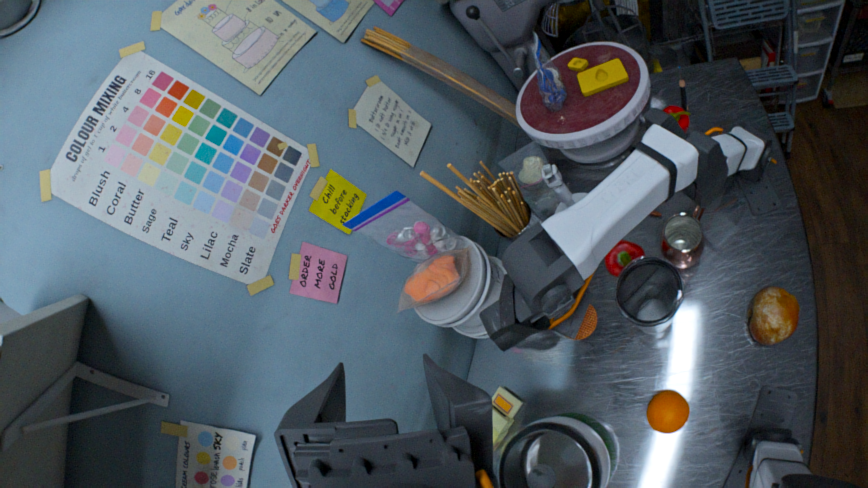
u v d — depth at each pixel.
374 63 0.636
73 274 0.217
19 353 0.081
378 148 0.639
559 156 0.760
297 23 0.486
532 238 0.291
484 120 0.954
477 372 0.662
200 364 0.355
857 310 0.349
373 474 0.095
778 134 0.788
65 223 0.210
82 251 0.231
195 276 0.368
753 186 0.349
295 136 0.501
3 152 0.123
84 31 0.189
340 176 0.568
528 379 0.567
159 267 0.326
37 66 0.142
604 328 0.502
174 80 0.330
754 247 0.329
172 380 0.315
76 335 0.198
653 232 0.501
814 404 0.154
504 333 0.334
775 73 0.537
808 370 0.182
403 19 0.709
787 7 0.345
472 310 0.483
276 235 0.471
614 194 0.248
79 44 0.189
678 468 0.279
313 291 0.514
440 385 0.150
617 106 0.489
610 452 0.379
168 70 0.320
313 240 0.523
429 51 0.778
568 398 0.488
